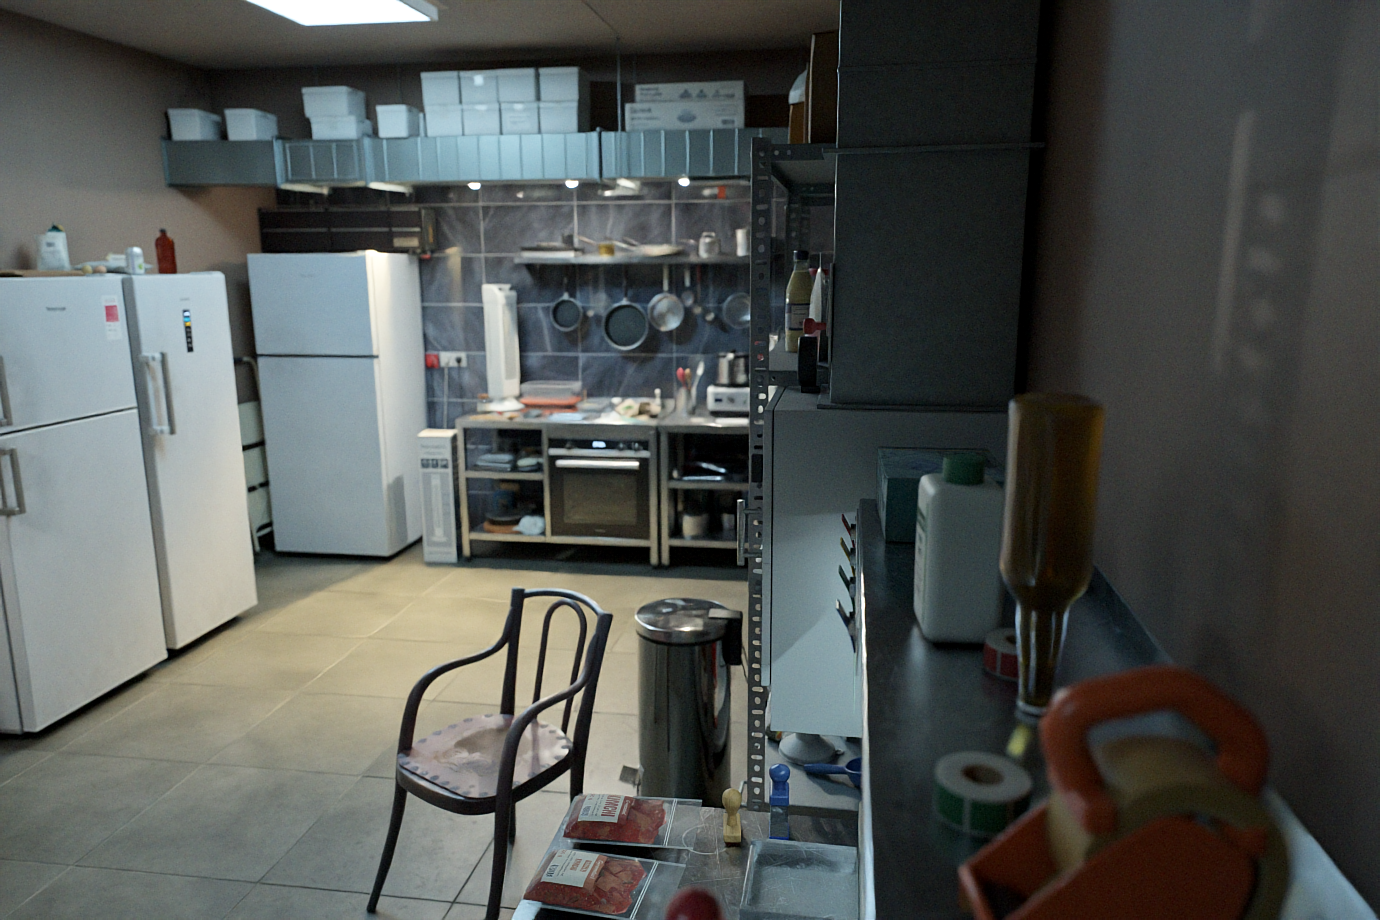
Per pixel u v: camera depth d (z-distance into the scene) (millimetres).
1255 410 657
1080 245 1180
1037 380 1426
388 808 3241
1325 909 542
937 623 905
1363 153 531
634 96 5172
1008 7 1395
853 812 1999
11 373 3528
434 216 6072
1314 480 572
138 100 5071
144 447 4261
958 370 1505
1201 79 783
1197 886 469
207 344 4579
